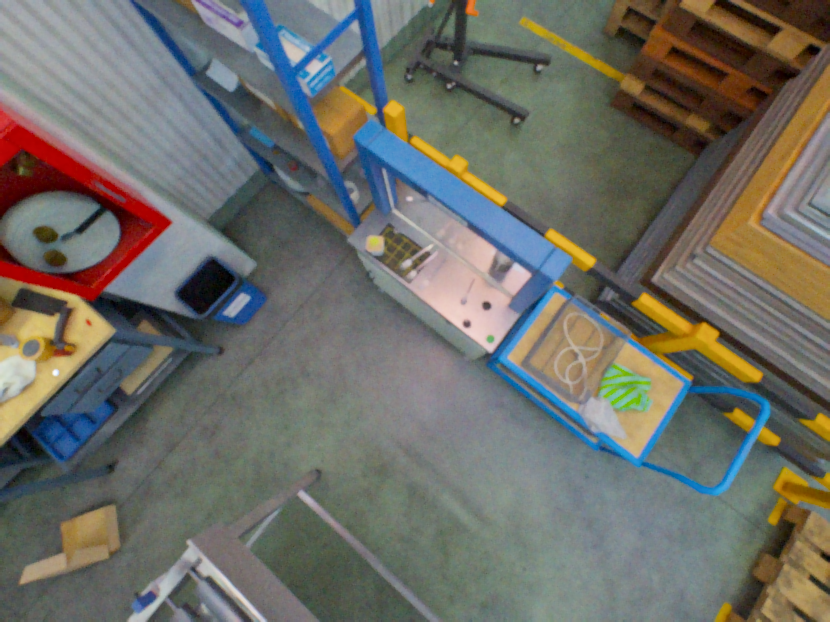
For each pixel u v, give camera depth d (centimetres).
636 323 201.3
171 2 129.6
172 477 217.7
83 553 189.2
